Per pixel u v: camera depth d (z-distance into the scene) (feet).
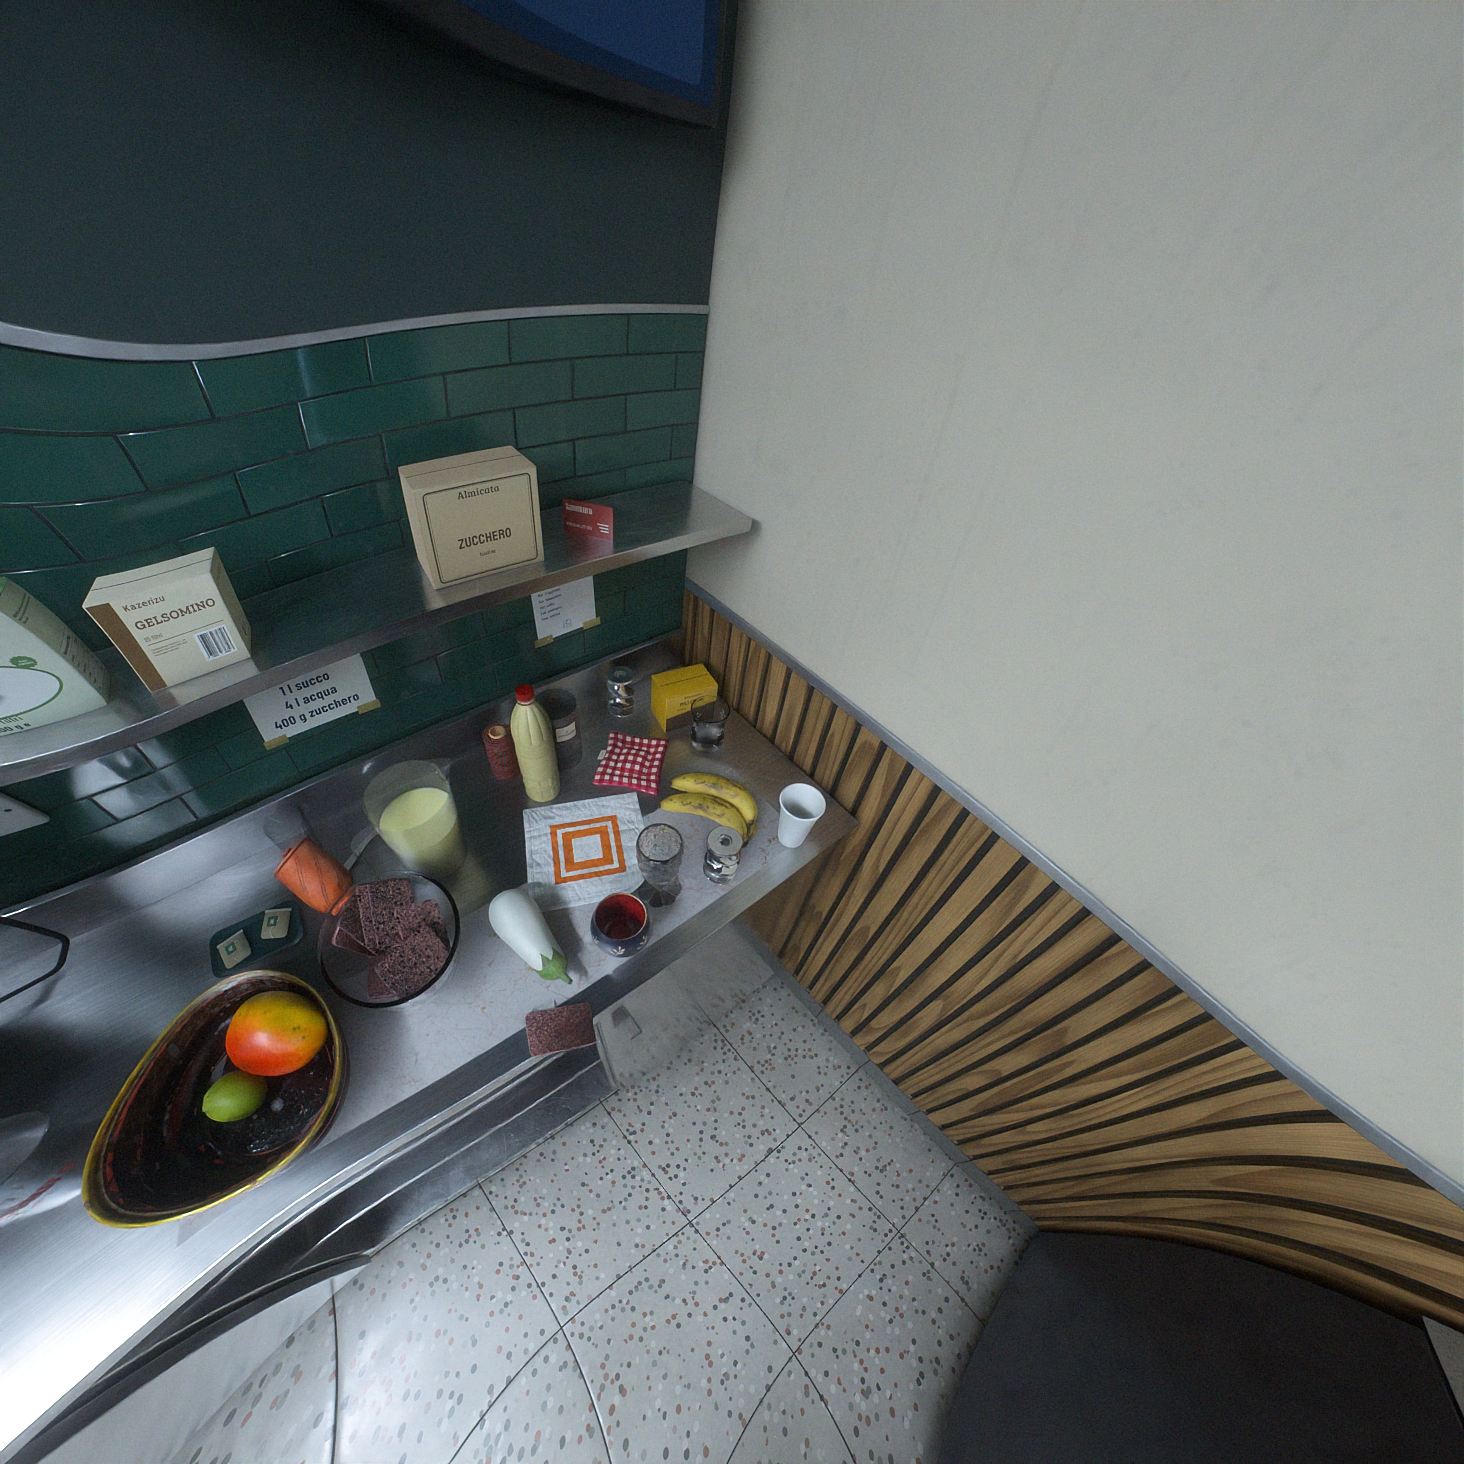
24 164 1.214
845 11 1.605
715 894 3.039
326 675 2.605
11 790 1.810
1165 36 1.158
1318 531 1.288
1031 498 1.986
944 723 2.764
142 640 1.503
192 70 1.257
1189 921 2.049
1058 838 2.471
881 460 2.433
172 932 2.313
